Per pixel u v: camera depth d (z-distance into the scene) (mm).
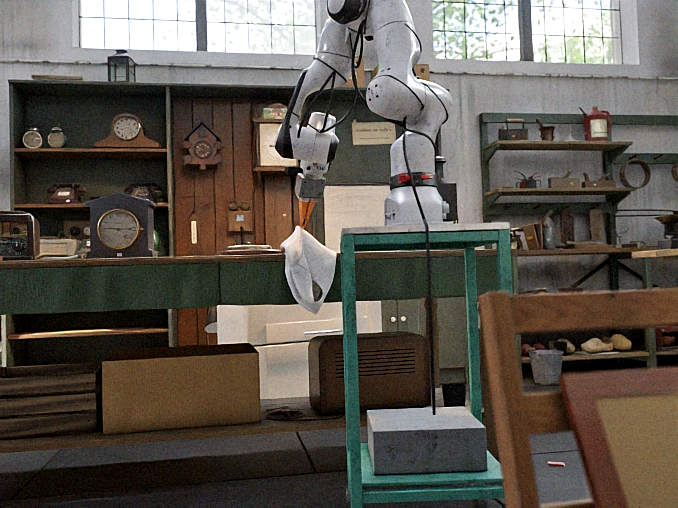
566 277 4593
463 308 3995
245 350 2569
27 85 3787
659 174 4761
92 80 4074
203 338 4063
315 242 2067
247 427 2130
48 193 3967
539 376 3861
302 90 1820
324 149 1840
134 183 3966
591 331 4609
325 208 4259
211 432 2084
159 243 3794
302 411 2362
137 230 2477
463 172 4489
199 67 4196
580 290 4173
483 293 2154
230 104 4157
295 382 3017
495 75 4563
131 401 2104
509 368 722
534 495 688
